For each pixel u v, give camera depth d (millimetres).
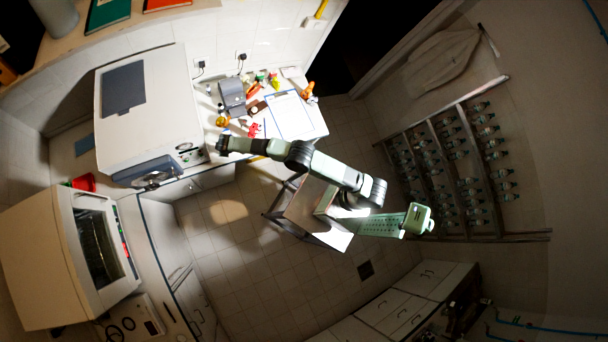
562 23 558
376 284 2251
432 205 2055
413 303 1723
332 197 1012
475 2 1037
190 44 839
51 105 569
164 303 841
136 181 730
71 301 334
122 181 671
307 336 1862
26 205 316
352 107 2622
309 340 1749
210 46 919
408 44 1628
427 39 1519
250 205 1966
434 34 1447
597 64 444
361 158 2507
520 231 1276
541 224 1103
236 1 715
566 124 797
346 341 1555
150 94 677
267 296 1834
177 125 700
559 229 949
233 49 1020
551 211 1012
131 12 382
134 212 892
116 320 666
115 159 590
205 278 1678
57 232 366
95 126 571
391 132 2469
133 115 640
